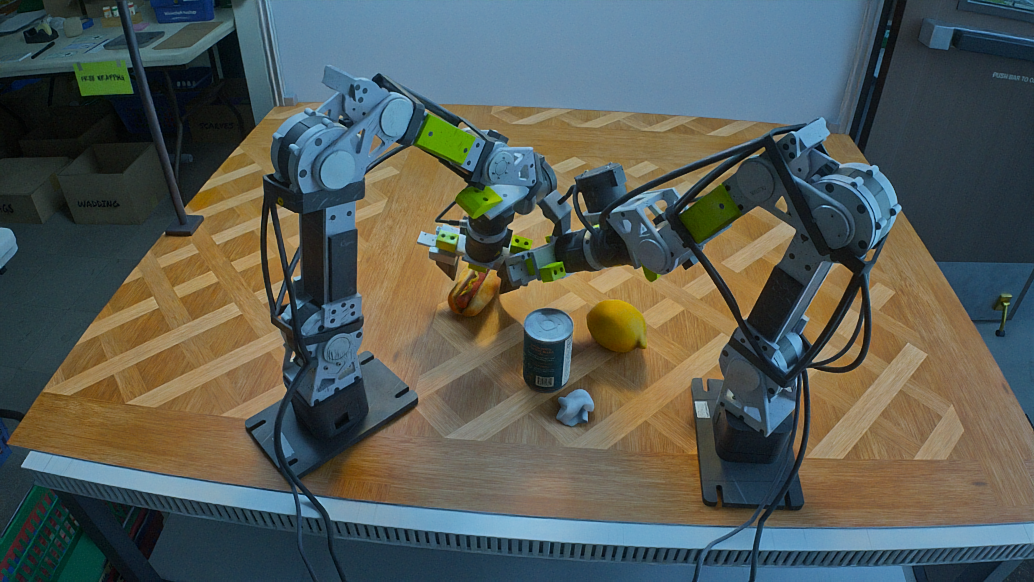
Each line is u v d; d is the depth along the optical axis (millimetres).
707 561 759
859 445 845
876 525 747
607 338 953
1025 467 799
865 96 1628
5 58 2111
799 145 589
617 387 933
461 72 1637
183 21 2276
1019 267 1930
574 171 1417
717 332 1023
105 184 2411
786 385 709
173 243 1205
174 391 912
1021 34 1438
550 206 893
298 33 1597
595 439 861
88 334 1002
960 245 1875
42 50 2125
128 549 1050
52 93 3110
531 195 902
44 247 2412
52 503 1280
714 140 1551
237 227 1246
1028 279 1965
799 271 642
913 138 1646
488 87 1658
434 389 928
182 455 824
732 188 664
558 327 884
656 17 1505
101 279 2248
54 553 1263
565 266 918
